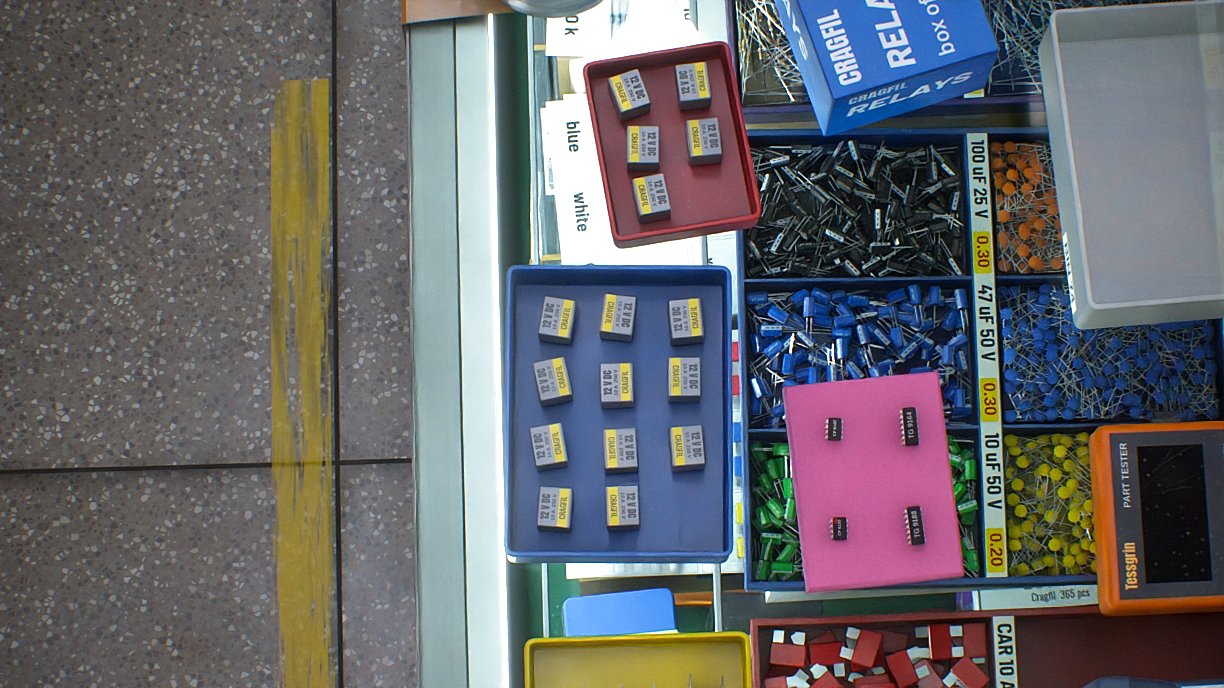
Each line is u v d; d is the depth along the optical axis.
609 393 1.285
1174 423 1.276
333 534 2.250
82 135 2.326
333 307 2.293
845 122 1.320
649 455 1.298
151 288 2.296
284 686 2.222
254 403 2.274
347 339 2.287
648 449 1.299
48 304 2.292
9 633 2.230
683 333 1.292
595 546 1.288
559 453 1.279
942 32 1.284
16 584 2.239
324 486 2.258
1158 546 1.260
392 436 2.268
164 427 2.269
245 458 2.264
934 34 1.284
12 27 2.348
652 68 1.340
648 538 1.289
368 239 2.306
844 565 1.277
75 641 2.229
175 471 2.261
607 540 1.289
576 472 1.296
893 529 1.282
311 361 2.281
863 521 1.282
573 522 1.291
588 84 1.320
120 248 2.303
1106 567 1.260
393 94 2.334
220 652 2.228
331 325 2.289
